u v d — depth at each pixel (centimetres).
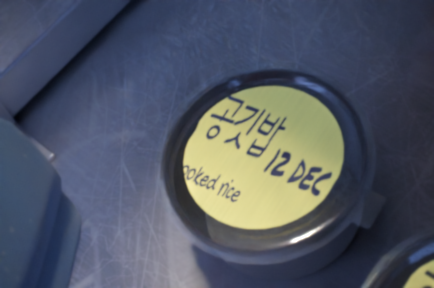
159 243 49.7
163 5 56.9
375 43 52.5
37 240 6.6
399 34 52.4
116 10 56.4
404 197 47.9
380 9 53.4
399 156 49.0
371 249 47.0
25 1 50.8
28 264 6.4
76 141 53.7
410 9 53.0
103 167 52.5
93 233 50.8
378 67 51.7
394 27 52.7
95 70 55.7
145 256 49.5
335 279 46.7
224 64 54.0
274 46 53.8
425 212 47.3
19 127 54.5
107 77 55.3
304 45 53.4
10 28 51.0
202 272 48.4
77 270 50.0
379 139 49.7
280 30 54.2
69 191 52.3
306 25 54.0
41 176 7.1
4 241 6.3
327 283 46.7
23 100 54.6
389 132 49.8
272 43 53.9
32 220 6.7
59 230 7.1
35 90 54.9
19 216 6.6
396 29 52.6
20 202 6.7
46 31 53.2
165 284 48.5
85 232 50.9
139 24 56.6
